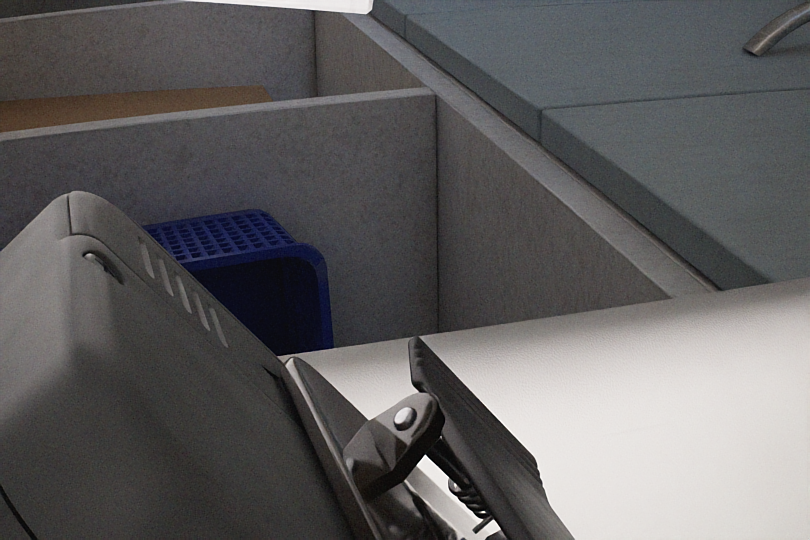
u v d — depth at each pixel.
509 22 0.743
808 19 0.658
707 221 0.423
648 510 0.311
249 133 0.642
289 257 0.641
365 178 0.670
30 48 0.927
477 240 0.624
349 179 0.668
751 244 0.402
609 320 0.303
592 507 0.305
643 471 0.305
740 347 0.302
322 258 0.583
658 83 0.601
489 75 0.625
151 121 0.627
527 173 0.538
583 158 0.517
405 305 0.708
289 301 0.661
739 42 0.691
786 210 0.432
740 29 0.726
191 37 0.960
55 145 0.616
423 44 0.738
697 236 0.423
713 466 0.311
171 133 0.631
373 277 0.696
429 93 0.662
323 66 0.968
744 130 0.525
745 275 0.392
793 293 0.315
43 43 0.929
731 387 0.302
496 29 0.724
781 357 0.305
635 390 0.295
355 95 0.661
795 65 0.640
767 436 0.313
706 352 0.300
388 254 0.692
